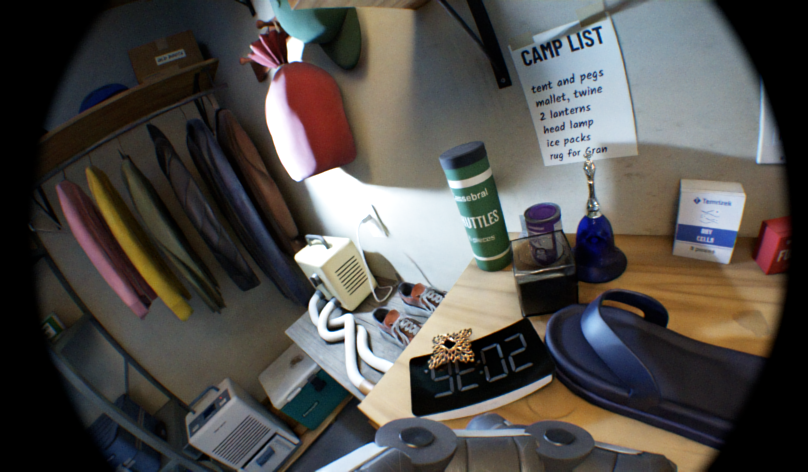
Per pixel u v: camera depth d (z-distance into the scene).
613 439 0.153
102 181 0.595
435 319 0.387
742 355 0.112
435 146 0.507
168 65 0.721
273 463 0.868
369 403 0.295
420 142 0.523
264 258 0.999
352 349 0.668
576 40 0.256
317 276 0.827
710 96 0.182
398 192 0.657
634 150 0.286
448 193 0.559
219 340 1.148
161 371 0.902
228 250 0.797
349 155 0.553
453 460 0.051
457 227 0.602
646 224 0.326
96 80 0.639
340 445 0.985
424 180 0.580
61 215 0.592
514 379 0.226
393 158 0.598
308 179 0.919
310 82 0.461
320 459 0.938
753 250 0.192
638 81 0.237
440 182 0.555
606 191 0.347
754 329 0.135
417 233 0.707
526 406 0.221
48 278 0.537
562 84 0.303
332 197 0.882
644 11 0.183
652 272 0.273
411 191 0.626
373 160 0.644
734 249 0.214
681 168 0.252
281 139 0.554
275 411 1.225
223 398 0.812
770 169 0.158
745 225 0.210
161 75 0.709
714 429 0.092
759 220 0.191
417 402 0.243
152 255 0.743
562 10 0.243
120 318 0.787
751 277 0.173
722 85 0.165
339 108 0.507
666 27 0.177
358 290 0.861
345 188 0.798
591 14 0.224
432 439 0.058
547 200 0.424
